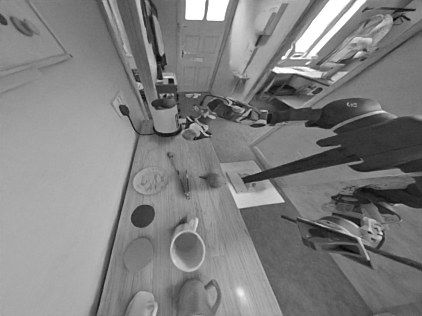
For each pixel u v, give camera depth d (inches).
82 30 10.78
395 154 9.36
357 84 27.21
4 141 5.25
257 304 9.48
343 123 12.16
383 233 9.89
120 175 15.98
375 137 10.16
